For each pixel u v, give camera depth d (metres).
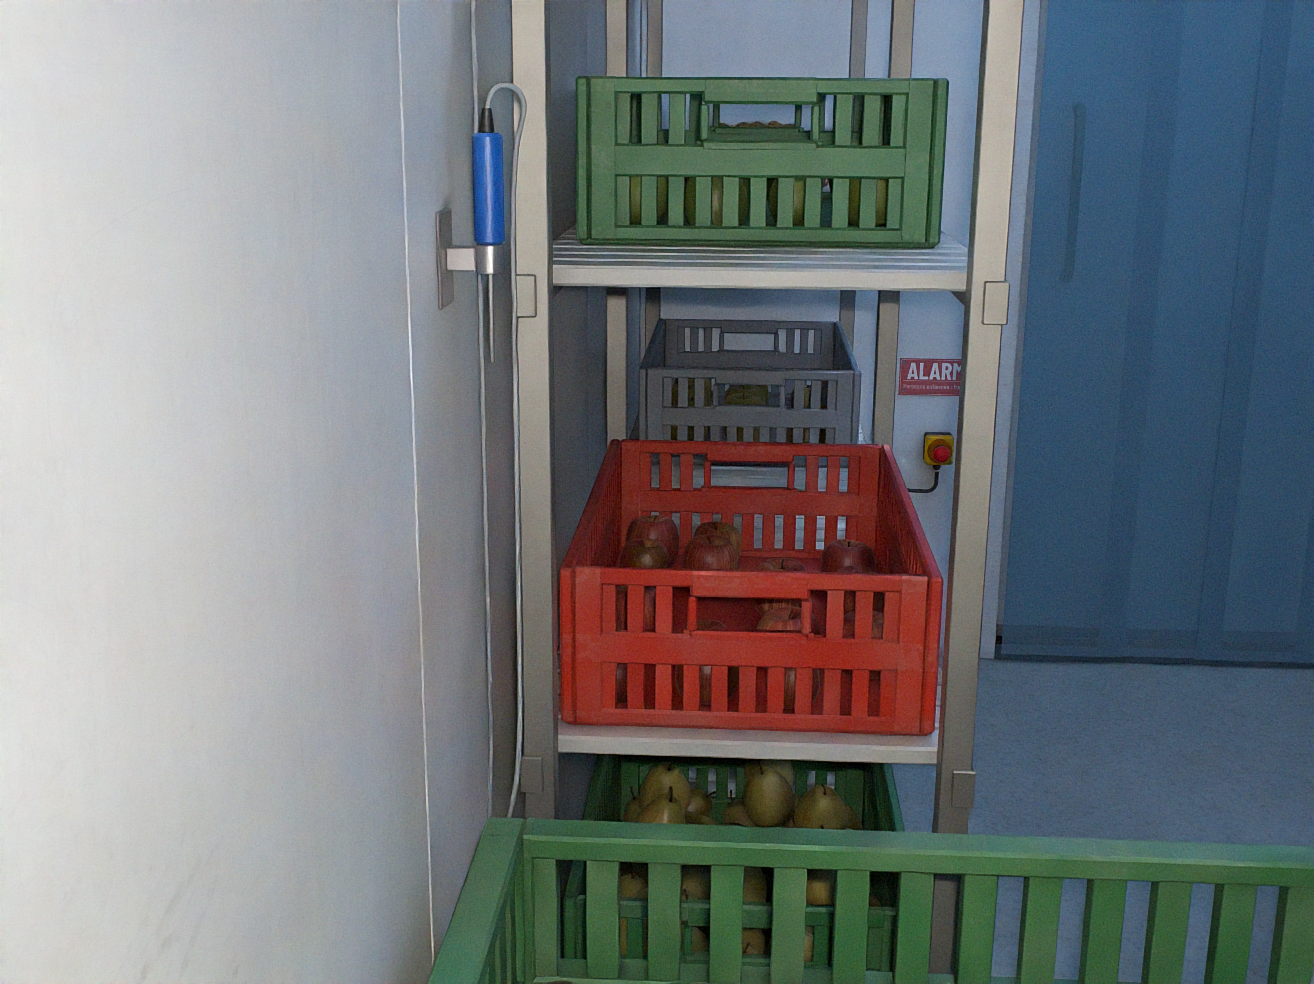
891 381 2.353
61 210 0.546
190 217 0.673
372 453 1.015
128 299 0.607
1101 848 1.231
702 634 1.564
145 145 0.621
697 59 3.411
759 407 2.678
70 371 0.556
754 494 2.127
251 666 0.772
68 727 0.561
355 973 1.001
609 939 1.270
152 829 0.645
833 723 1.582
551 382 1.447
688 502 2.137
